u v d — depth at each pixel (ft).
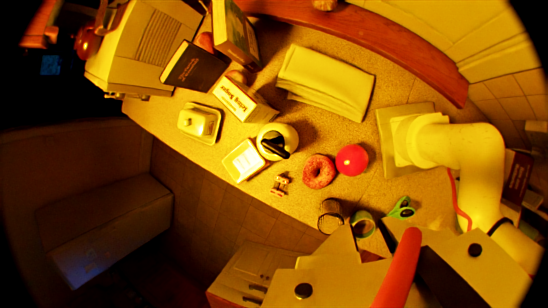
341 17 0.943
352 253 0.212
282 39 1.325
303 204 1.587
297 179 1.555
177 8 1.073
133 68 1.076
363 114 1.214
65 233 1.833
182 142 1.859
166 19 1.064
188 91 1.705
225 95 1.011
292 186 1.582
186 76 1.210
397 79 1.124
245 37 1.088
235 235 5.717
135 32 0.868
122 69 0.970
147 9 0.810
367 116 1.276
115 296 4.462
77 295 2.352
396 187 1.307
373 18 0.869
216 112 1.607
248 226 5.460
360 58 1.182
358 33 0.942
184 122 1.459
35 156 1.274
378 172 1.336
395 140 1.153
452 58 0.696
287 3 1.019
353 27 0.940
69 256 1.655
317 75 1.156
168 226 6.361
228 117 1.625
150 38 1.056
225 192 5.433
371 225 1.325
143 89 1.315
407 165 1.193
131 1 0.670
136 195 4.870
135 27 0.834
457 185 1.053
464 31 0.396
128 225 3.983
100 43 0.860
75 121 2.520
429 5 0.450
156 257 7.149
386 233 0.259
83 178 3.271
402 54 0.878
